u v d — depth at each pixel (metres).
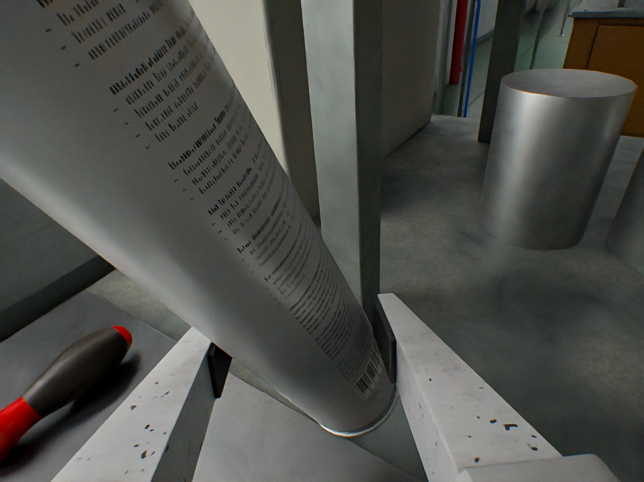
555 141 0.327
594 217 0.429
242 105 0.080
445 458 0.078
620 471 0.217
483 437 0.079
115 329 0.281
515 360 0.284
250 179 0.080
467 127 0.691
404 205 0.480
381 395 0.167
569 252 0.382
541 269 0.364
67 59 0.051
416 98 0.641
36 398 0.241
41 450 0.239
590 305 0.322
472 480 0.066
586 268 0.361
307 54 0.208
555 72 0.373
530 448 0.075
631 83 0.326
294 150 0.396
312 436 0.235
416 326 0.124
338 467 0.219
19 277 1.453
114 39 0.054
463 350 0.294
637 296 0.327
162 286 0.085
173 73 0.062
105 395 0.269
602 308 0.319
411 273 0.373
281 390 0.138
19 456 0.236
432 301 0.340
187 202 0.071
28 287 1.489
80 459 0.079
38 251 1.486
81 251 1.630
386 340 0.126
